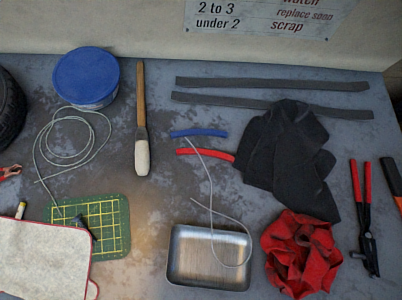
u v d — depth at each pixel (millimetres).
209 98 680
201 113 673
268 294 520
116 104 686
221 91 696
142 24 626
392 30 584
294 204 582
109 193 602
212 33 638
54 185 611
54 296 520
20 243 559
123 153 637
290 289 484
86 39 684
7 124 606
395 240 554
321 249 503
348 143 637
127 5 579
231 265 535
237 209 585
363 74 712
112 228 571
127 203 590
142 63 711
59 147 645
